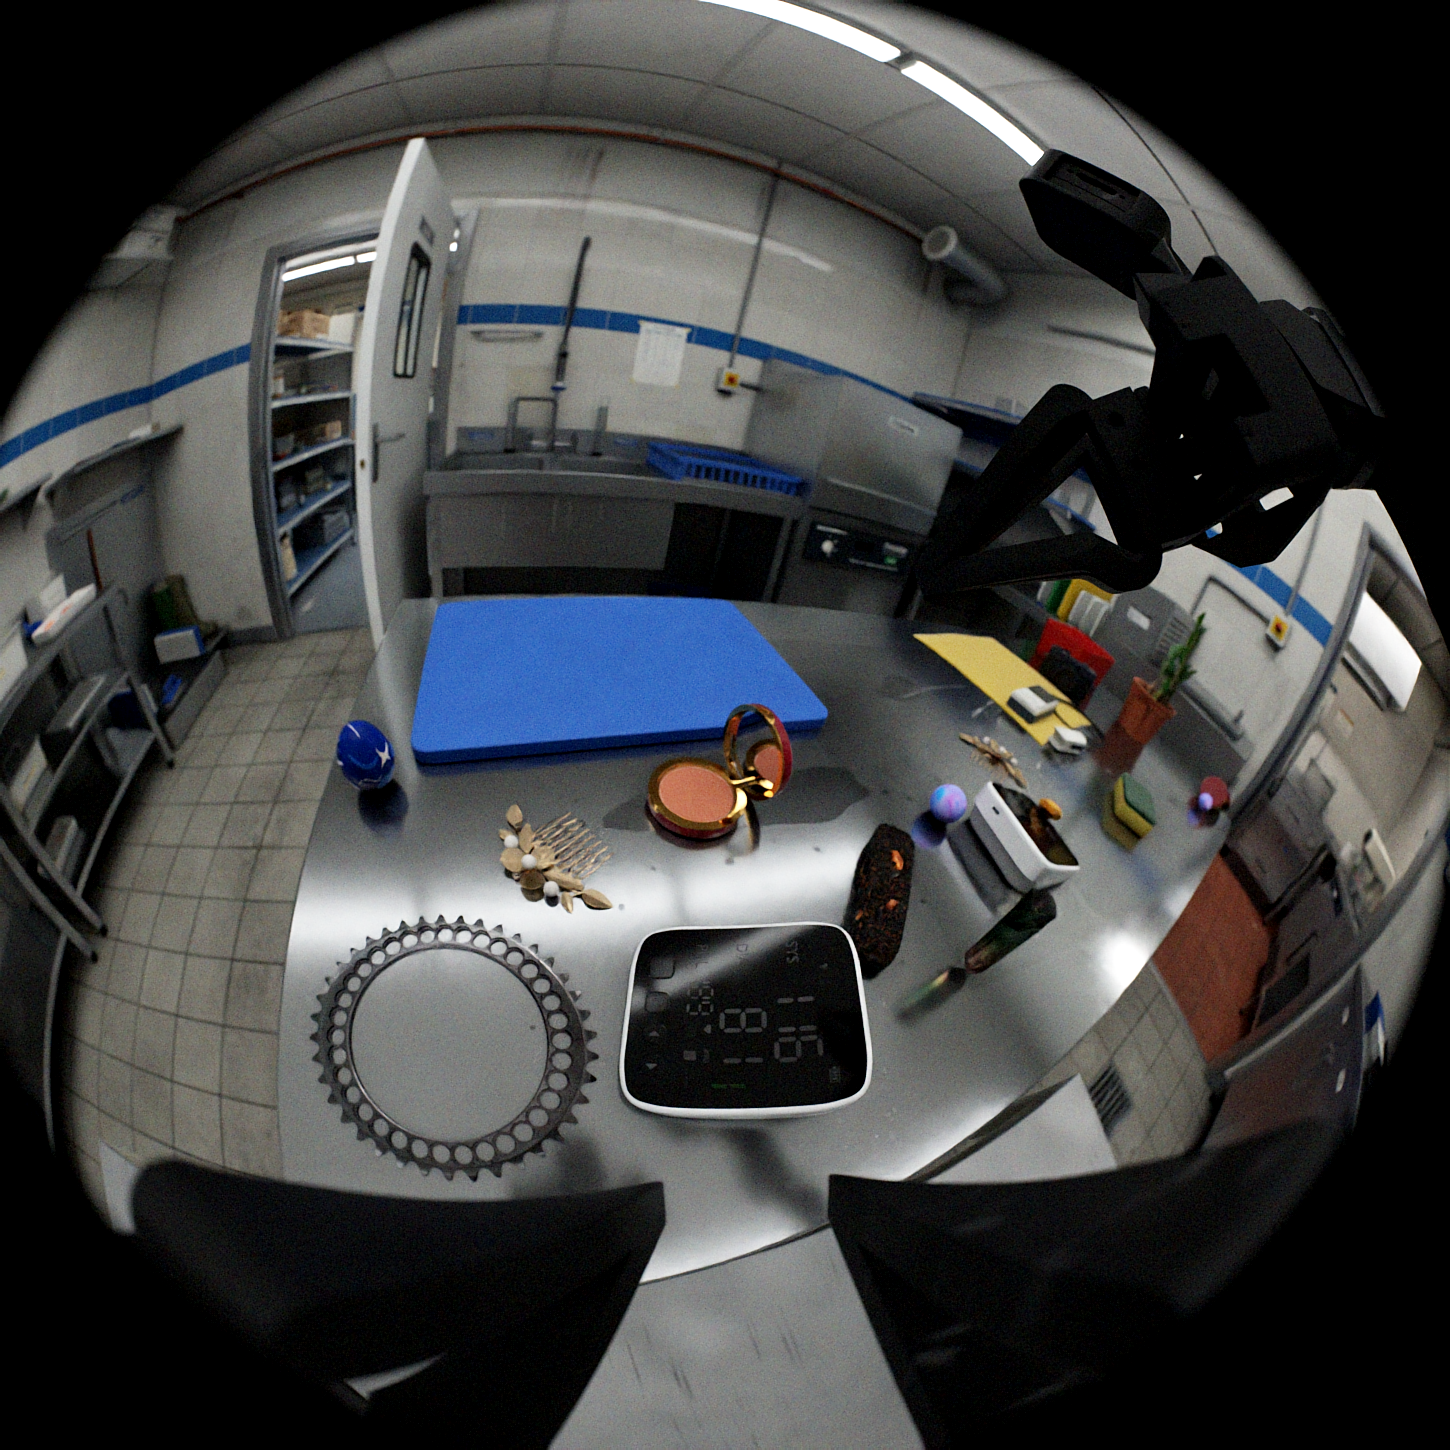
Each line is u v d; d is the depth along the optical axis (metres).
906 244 1.360
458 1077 0.182
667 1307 0.164
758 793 0.371
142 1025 0.454
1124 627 1.017
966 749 0.516
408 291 2.679
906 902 0.300
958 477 2.184
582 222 1.110
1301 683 0.646
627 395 1.752
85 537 0.575
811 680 0.561
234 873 0.946
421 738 0.341
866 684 0.585
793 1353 0.127
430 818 0.304
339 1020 0.181
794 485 1.639
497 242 1.071
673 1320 0.154
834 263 1.442
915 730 0.523
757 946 0.245
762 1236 0.143
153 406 0.707
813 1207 0.157
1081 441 0.092
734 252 1.354
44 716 0.468
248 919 0.870
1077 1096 0.307
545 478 1.331
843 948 0.237
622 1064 0.199
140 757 0.884
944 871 0.358
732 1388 0.097
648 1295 0.171
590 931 0.269
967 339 1.798
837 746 0.466
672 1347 0.132
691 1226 0.145
